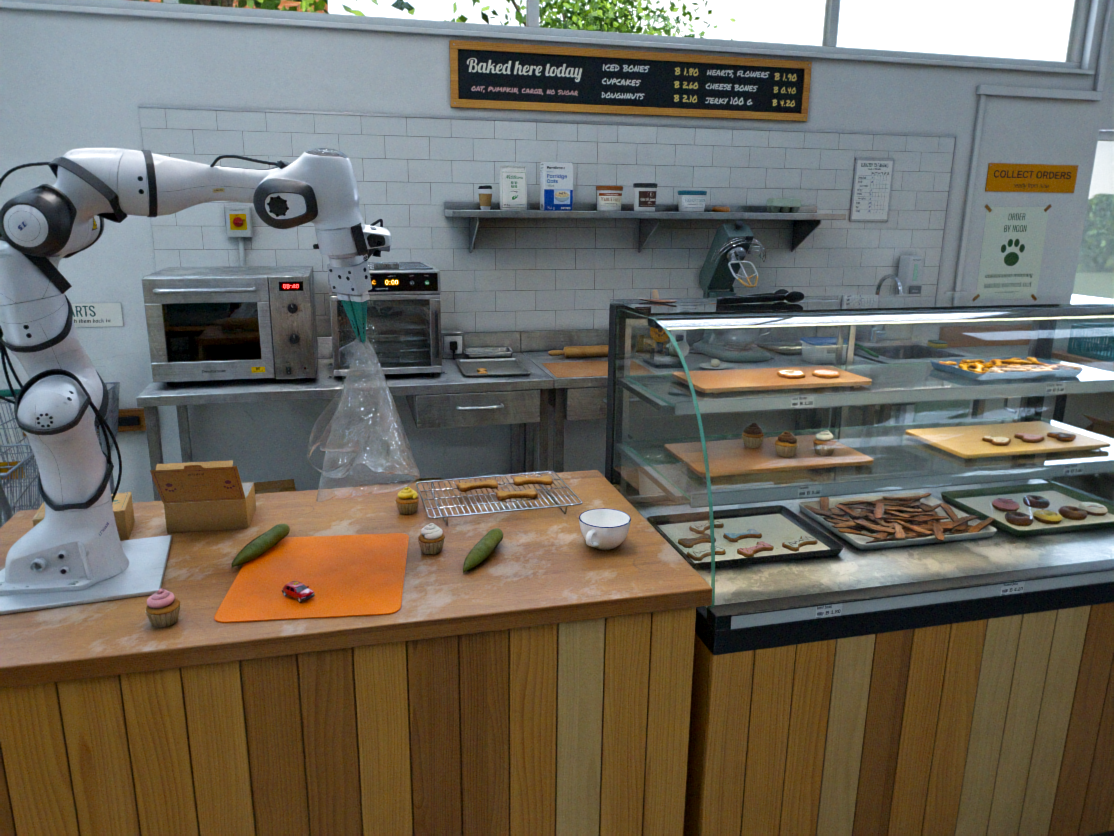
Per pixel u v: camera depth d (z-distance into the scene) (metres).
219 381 3.328
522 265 3.990
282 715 1.444
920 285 4.477
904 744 1.830
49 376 1.498
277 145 3.593
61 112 3.372
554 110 3.836
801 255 4.347
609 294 4.135
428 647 1.482
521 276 4.002
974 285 4.670
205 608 1.473
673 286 4.210
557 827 1.650
